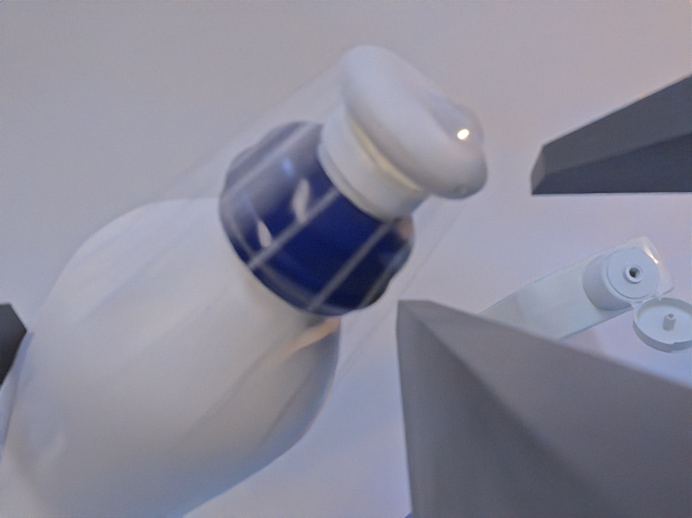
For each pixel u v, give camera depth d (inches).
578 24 19.50
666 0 19.83
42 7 19.15
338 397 16.18
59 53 18.73
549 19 19.52
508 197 17.84
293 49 18.98
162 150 17.95
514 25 19.43
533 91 18.80
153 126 18.15
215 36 19.03
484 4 19.61
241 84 18.60
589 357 2.04
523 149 18.26
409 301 4.30
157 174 17.74
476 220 17.62
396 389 16.27
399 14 19.42
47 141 17.93
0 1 19.17
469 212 17.68
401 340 4.17
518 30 19.38
